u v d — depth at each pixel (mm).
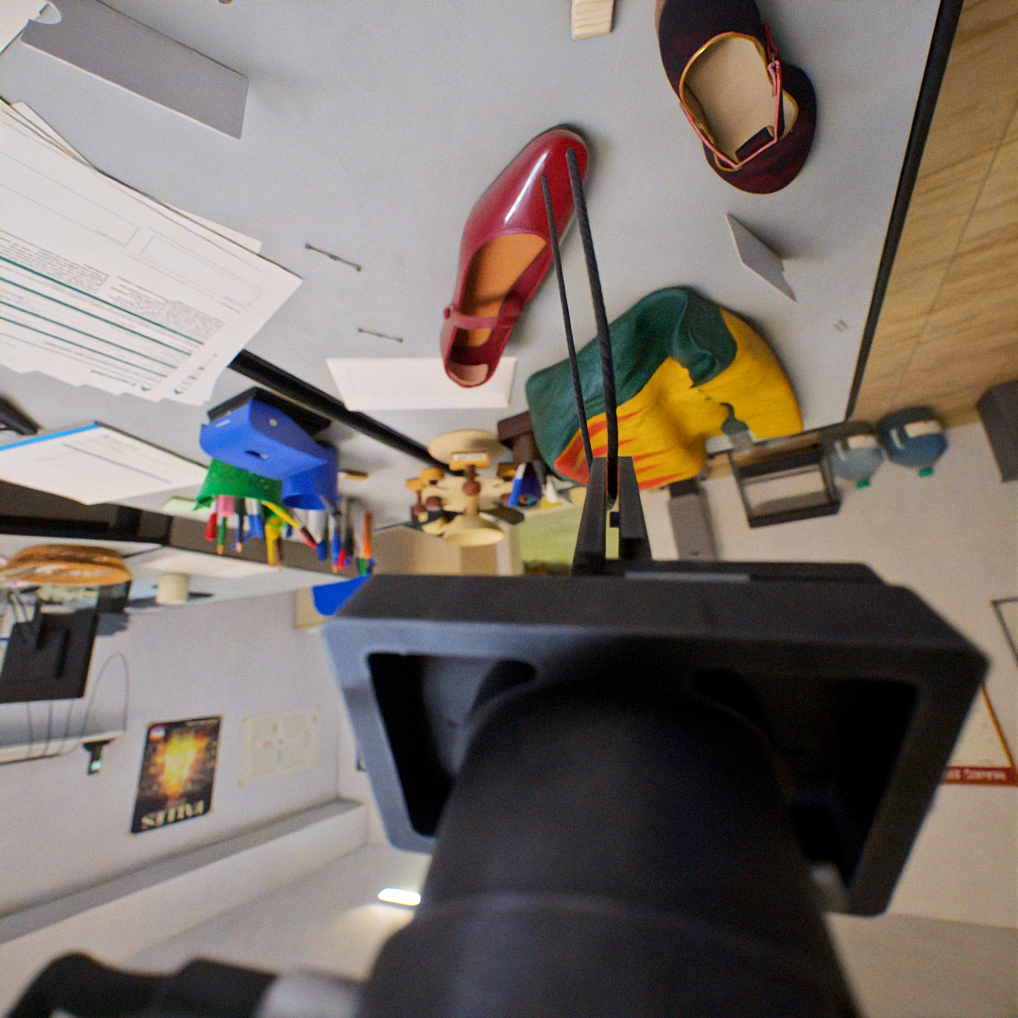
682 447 687
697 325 497
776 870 58
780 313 540
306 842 2985
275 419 612
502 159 353
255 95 304
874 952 1817
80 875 2306
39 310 455
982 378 2082
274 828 3039
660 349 541
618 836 56
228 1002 60
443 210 389
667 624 76
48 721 2338
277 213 382
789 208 410
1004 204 1232
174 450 751
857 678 86
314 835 3040
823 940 54
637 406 553
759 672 89
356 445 778
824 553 2523
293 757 3373
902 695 75
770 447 2648
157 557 1354
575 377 246
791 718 93
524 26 280
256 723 3205
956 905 1989
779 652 71
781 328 566
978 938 1854
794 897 56
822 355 626
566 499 1486
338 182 361
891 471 2475
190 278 432
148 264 414
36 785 2251
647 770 64
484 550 3332
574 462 620
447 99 313
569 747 69
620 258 449
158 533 1392
